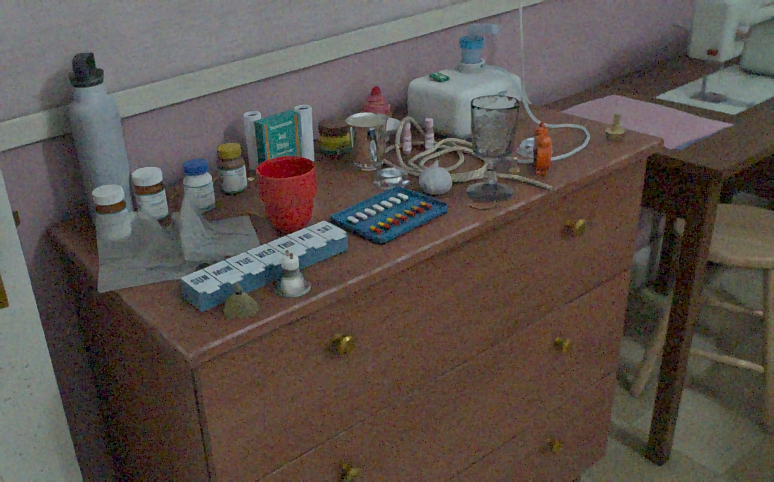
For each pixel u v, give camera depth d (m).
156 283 1.078
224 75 1.369
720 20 1.711
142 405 1.213
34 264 1.292
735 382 2.088
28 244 1.274
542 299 1.364
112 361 1.272
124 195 1.227
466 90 1.412
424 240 1.125
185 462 1.128
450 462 1.369
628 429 1.966
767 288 1.827
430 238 1.129
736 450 1.875
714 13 1.717
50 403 1.167
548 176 1.283
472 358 1.302
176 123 1.357
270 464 1.099
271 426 1.074
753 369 1.894
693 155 1.553
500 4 1.710
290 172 1.191
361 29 1.514
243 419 1.038
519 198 1.220
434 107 1.453
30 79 1.187
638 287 2.508
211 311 1.004
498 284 1.272
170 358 1.031
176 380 1.041
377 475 1.256
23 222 1.256
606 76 2.044
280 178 1.110
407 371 1.210
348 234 1.160
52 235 1.249
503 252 1.250
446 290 1.198
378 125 1.315
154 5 1.261
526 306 1.342
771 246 1.825
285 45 1.433
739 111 1.743
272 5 1.389
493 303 1.282
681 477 1.815
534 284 1.334
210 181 1.256
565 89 1.962
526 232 1.269
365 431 1.199
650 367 2.033
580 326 1.473
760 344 2.221
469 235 1.156
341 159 1.419
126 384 1.249
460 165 1.352
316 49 1.465
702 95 1.850
